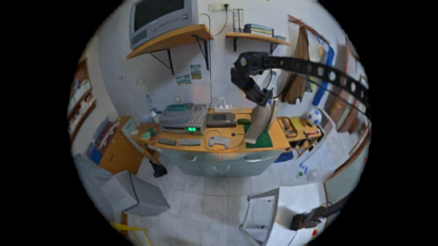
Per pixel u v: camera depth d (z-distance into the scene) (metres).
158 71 0.682
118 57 0.463
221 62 0.654
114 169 0.558
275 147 0.538
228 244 0.341
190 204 0.802
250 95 0.315
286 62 0.139
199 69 0.693
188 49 0.579
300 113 0.925
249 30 0.370
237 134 0.651
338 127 1.195
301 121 0.914
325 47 0.304
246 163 0.705
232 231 0.507
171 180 1.040
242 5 0.308
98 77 0.440
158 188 0.871
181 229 0.490
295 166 1.039
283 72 0.649
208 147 0.582
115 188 0.236
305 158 1.085
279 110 0.923
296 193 0.259
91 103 0.351
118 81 0.669
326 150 1.026
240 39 0.520
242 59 0.225
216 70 0.700
